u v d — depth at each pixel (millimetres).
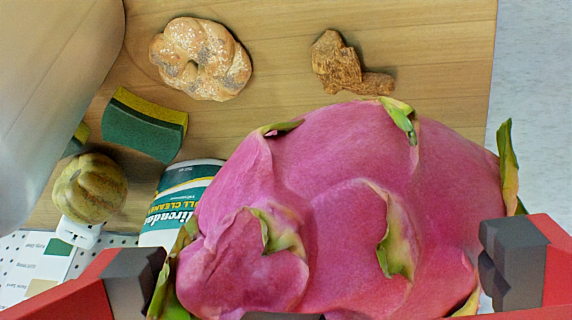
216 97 448
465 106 446
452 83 427
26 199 312
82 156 572
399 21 385
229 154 561
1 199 292
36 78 301
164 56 416
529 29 873
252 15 403
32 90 298
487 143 731
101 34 375
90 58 364
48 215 772
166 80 440
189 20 402
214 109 503
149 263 103
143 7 412
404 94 446
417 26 386
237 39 426
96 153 579
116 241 771
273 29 411
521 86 789
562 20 869
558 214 628
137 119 492
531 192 659
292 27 406
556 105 746
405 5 372
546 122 729
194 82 439
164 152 530
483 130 466
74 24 337
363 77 421
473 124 462
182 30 401
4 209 301
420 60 412
